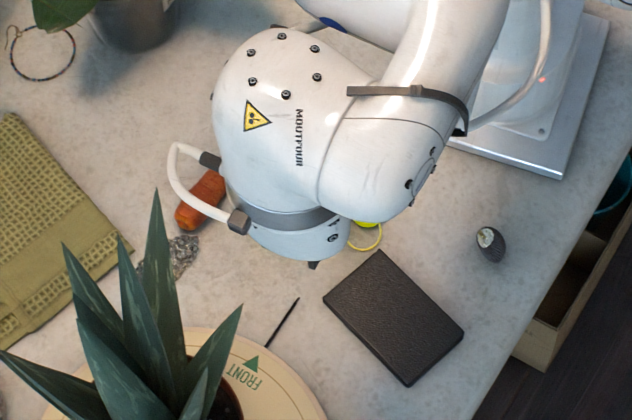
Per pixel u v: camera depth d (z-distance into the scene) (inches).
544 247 48.10
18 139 50.20
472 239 48.36
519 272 47.75
